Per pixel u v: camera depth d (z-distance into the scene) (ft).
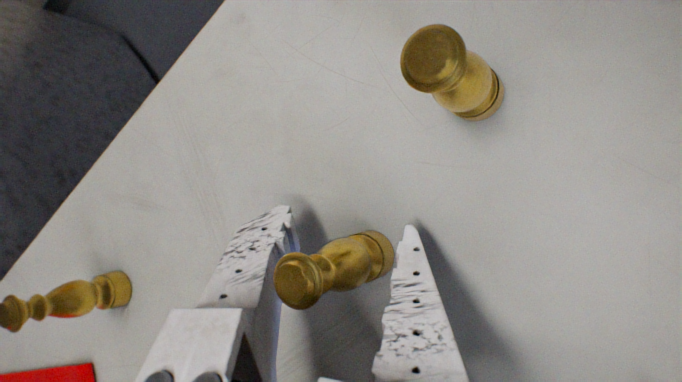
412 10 0.500
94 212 0.752
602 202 0.424
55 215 0.801
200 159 0.645
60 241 0.796
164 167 0.677
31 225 2.369
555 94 0.439
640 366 0.413
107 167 0.734
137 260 0.709
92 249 0.757
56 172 2.629
